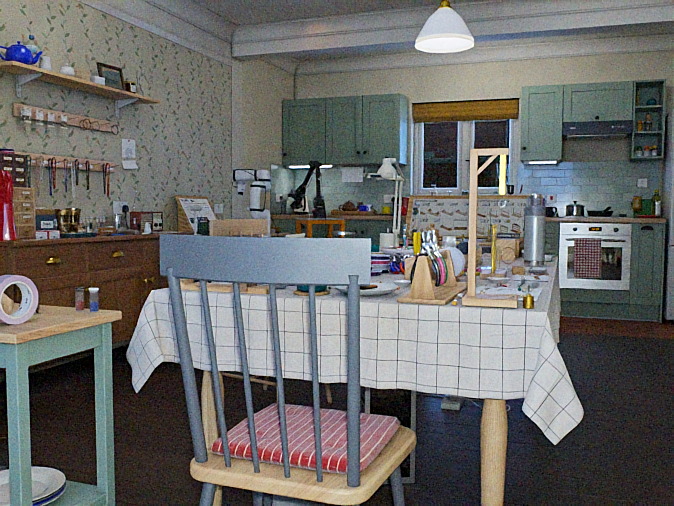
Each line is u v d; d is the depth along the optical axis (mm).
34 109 3722
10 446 1364
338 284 1086
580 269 5688
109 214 4391
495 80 6516
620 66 6115
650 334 5067
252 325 1534
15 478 1364
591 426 2880
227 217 5920
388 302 1450
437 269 1447
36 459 2456
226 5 5175
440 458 2501
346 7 5213
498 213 4489
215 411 1695
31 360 1390
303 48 5659
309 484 1183
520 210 4449
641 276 5637
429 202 4690
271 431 1385
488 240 4160
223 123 5804
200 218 5217
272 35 5730
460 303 1440
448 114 6732
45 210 3696
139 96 4343
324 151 6843
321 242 1081
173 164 5088
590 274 5669
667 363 4090
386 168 3105
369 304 1439
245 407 3138
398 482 1474
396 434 1451
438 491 2205
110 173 4389
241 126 6112
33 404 3151
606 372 3858
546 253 6383
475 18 5128
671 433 2787
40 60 3668
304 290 1579
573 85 5969
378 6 5181
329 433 1373
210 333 1194
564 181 6341
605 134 5847
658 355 4318
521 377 1346
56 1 3876
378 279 1937
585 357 4256
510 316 1333
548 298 1527
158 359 1582
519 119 6459
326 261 1082
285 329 1507
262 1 5072
